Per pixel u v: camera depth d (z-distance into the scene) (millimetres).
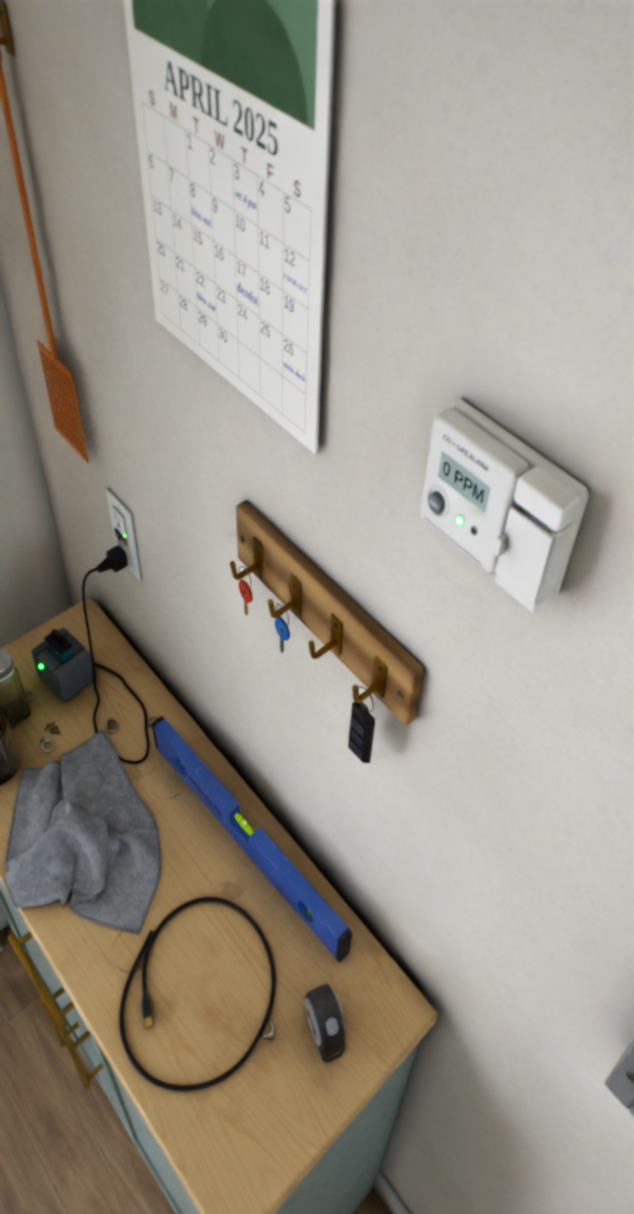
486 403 593
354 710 848
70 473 1335
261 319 742
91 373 1104
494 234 528
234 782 1275
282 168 639
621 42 421
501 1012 976
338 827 1112
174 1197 1530
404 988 1100
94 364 1084
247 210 693
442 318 591
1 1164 1713
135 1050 1025
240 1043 1041
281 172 641
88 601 1481
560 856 755
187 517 1063
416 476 685
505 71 476
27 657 1392
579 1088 909
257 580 987
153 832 1205
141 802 1231
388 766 933
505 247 526
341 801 1069
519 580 589
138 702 1353
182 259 800
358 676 864
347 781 1031
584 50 437
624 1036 799
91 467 1251
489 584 672
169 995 1070
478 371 586
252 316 751
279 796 1230
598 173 459
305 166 618
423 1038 1199
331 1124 992
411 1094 1341
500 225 522
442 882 951
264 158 649
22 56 890
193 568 1118
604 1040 829
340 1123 994
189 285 810
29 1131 1754
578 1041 869
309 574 857
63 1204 1679
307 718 1042
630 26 415
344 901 1171
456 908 952
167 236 803
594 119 448
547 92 462
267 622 1014
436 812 894
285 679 1043
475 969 980
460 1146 1270
